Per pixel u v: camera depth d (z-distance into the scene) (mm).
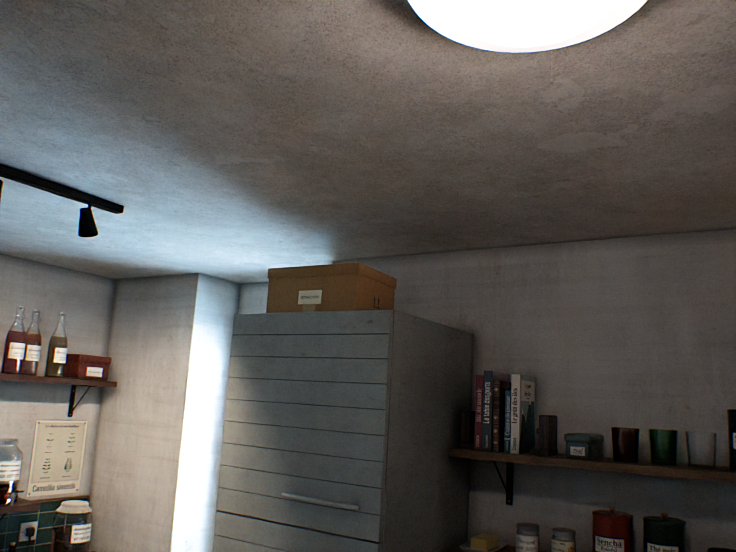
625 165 1424
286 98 1198
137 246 2543
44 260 2952
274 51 1033
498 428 1925
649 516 1727
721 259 1849
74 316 3161
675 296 1898
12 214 2148
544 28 790
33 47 1051
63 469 3052
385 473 1657
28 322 2951
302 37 988
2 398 2822
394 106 1206
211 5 915
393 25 942
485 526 2070
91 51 1057
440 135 1326
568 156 1394
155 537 2862
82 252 2720
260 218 2035
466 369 2151
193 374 2981
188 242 2424
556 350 2061
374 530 1622
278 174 1618
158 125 1351
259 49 1029
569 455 1801
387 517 1651
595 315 2016
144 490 2959
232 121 1313
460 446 2005
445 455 1973
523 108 1182
